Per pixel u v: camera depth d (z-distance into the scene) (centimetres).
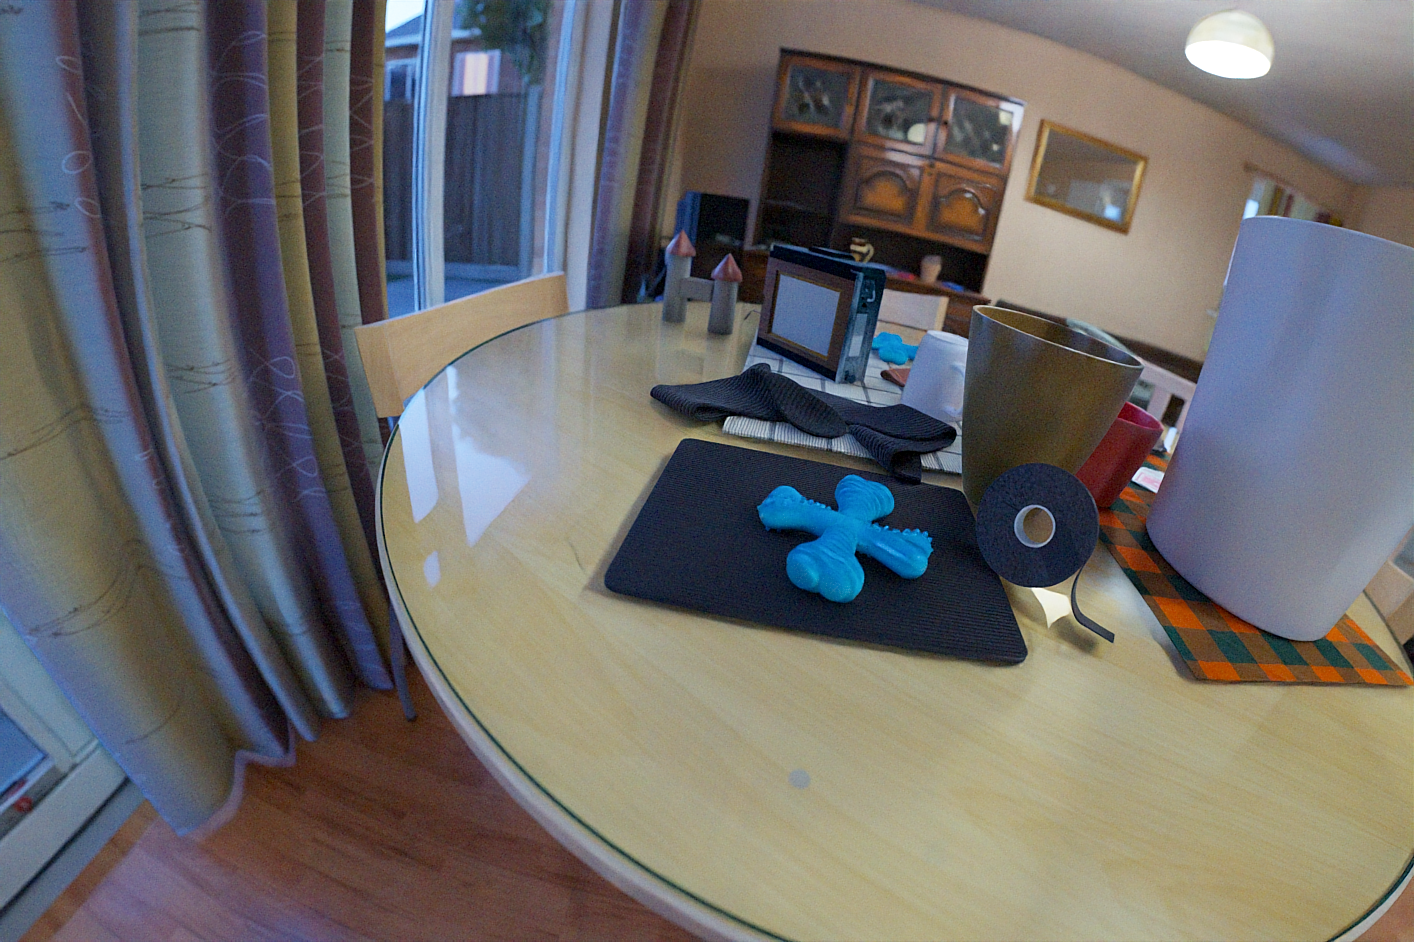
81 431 42.4
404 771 83.1
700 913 15.9
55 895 40.4
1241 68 122.1
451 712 21.8
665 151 240.9
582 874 74.6
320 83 54.1
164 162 40.5
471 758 89.4
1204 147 233.8
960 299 262.4
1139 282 281.1
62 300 35.1
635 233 250.0
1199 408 37.4
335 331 72.2
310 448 70.9
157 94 36.7
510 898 68.2
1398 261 19.3
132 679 48.1
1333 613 28.7
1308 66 134.5
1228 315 33.7
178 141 40.1
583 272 240.7
